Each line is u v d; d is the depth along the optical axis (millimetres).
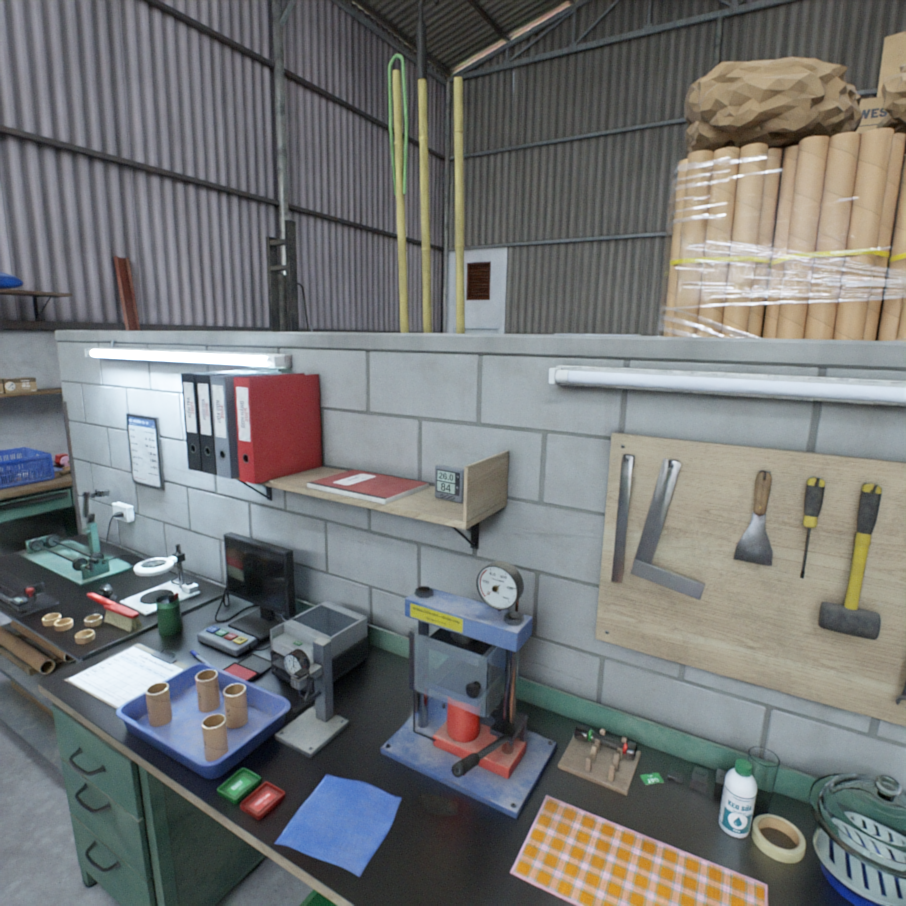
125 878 1574
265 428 1658
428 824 1184
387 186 7446
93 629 1938
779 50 6206
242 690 1490
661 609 1353
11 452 3926
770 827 1182
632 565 1335
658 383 1216
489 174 8255
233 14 5193
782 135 1350
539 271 8120
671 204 7067
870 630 1074
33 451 3926
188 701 1564
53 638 1872
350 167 6809
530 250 8128
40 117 3971
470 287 8728
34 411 4160
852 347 1085
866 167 1239
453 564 1679
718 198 1400
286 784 1283
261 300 5908
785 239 1386
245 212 5573
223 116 5225
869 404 1063
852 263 1284
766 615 1232
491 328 8660
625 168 7270
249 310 5766
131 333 2357
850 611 1100
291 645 1640
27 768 2305
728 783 1155
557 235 7904
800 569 1181
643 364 1298
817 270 1325
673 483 1260
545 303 8153
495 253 8411
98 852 1647
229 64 5207
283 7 5645
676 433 1286
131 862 1530
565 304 7997
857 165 1265
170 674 1686
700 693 1356
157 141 4736
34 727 2302
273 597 1908
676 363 1261
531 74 7690
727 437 1231
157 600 1922
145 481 2469
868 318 1325
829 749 1224
